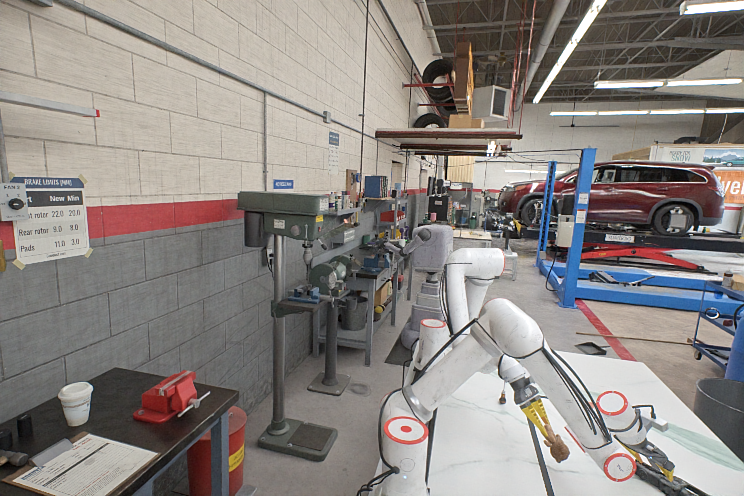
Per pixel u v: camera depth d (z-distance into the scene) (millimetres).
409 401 1164
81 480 1149
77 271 1614
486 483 1251
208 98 2260
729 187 11343
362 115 4863
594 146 15369
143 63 1829
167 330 2113
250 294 2862
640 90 11519
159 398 1450
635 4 8334
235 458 2150
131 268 1858
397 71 6667
